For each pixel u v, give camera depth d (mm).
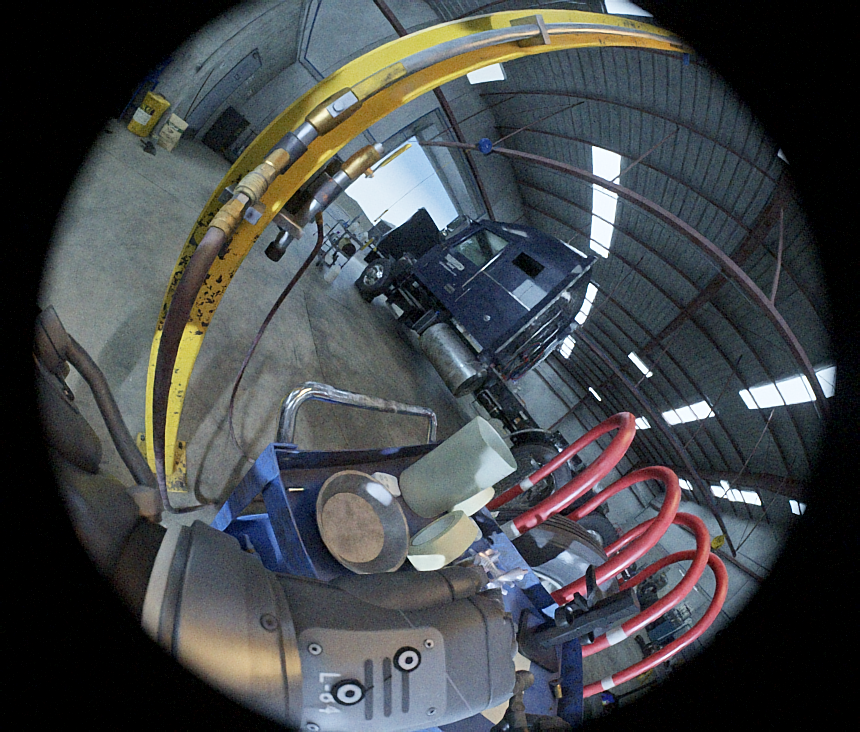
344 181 279
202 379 762
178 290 91
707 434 5537
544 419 20608
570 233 8535
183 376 279
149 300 583
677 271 4199
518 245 3355
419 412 491
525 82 3161
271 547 308
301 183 225
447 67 161
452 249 3967
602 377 14817
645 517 11299
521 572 286
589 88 2143
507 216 9841
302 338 1844
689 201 2435
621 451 456
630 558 303
